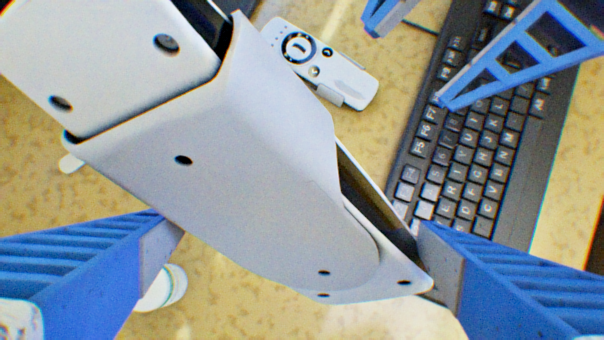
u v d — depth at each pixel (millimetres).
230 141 85
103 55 77
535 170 443
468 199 428
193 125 82
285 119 83
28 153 442
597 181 461
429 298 412
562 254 443
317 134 90
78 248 88
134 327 410
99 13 71
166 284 348
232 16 83
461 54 462
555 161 464
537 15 92
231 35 80
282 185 95
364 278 129
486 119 448
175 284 370
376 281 140
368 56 482
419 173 431
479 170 434
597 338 64
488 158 437
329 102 468
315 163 91
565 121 475
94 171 441
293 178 93
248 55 76
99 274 81
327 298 157
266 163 89
